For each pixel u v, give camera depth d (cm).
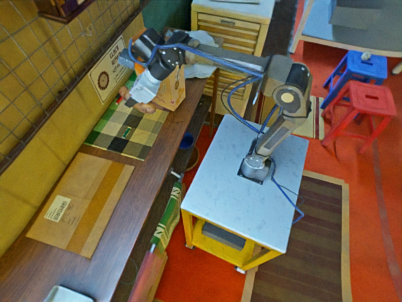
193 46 50.8
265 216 75.1
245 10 122.9
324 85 219.4
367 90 160.9
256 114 202.0
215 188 79.9
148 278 68.1
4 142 55.1
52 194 72.8
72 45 67.3
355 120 198.4
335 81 226.6
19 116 57.0
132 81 101.2
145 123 88.9
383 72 171.3
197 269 137.4
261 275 136.0
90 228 67.5
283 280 134.7
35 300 58.5
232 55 49.6
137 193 73.9
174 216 84.7
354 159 179.5
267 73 46.1
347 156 180.8
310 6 205.5
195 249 143.2
